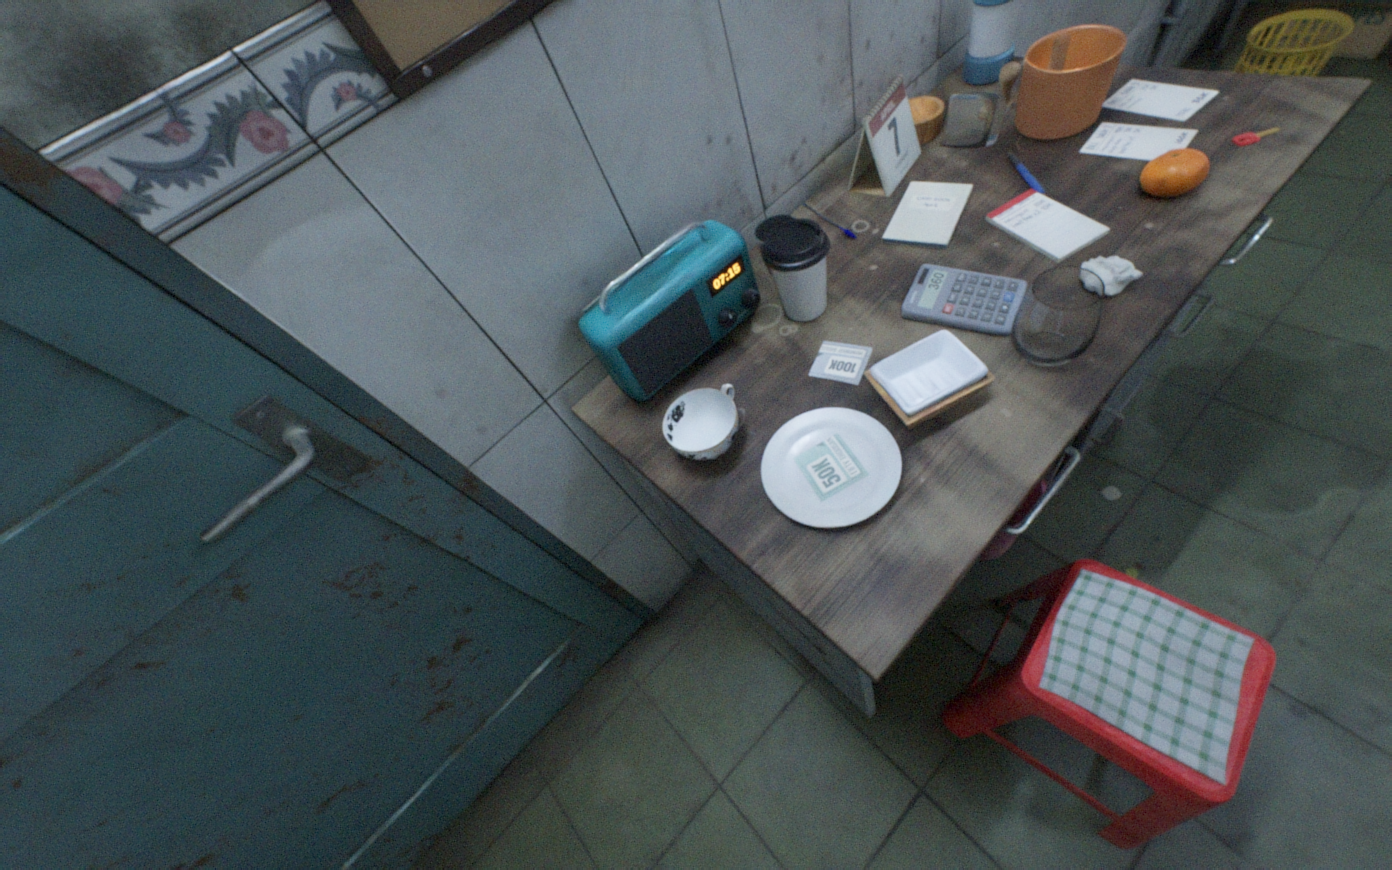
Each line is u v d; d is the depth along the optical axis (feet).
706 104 2.459
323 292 1.834
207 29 1.397
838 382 2.454
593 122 2.153
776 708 4.068
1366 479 3.878
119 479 1.748
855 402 2.372
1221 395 4.438
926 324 2.498
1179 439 4.345
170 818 2.564
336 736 2.983
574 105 2.071
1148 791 3.299
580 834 3.970
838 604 1.933
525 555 3.205
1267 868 3.037
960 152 3.095
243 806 2.808
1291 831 3.086
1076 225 2.543
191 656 2.228
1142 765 2.315
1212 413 4.380
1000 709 2.880
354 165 1.718
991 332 2.358
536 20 1.849
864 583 1.948
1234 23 6.324
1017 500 1.960
